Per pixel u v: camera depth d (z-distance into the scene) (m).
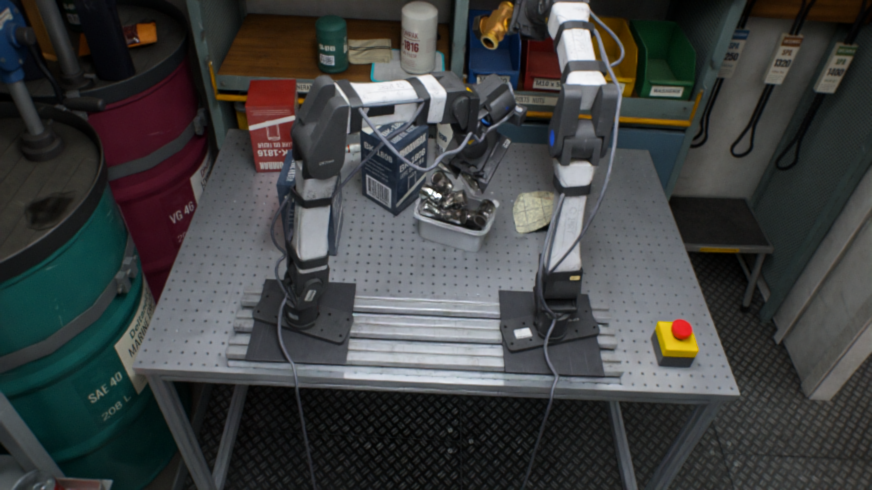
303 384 1.224
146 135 1.745
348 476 1.903
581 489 1.905
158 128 1.766
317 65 1.837
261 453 1.941
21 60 1.296
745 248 2.219
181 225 1.998
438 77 1.030
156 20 1.920
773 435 2.060
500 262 1.415
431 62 1.802
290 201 1.040
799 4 1.842
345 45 1.772
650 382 1.209
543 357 1.182
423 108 0.988
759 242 2.237
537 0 1.181
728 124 2.296
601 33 1.895
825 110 2.088
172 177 1.875
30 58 1.619
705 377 1.222
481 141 1.072
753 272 2.315
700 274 2.559
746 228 2.286
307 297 1.126
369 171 1.482
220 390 2.089
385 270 1.383
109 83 1.662
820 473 1.973
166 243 1.990
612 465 1.964
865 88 1.899
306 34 1.966
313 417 2.036
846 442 2.053
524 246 1.454
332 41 1.734
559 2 1.057
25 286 1.235
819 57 2.105
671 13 1.979
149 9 1.969
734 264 2.608
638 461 1.977
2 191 1.348
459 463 1.948
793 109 2.244
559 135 0.997
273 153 1.562
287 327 1.193
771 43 2.078
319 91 0.937
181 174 1.903
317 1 2.031
